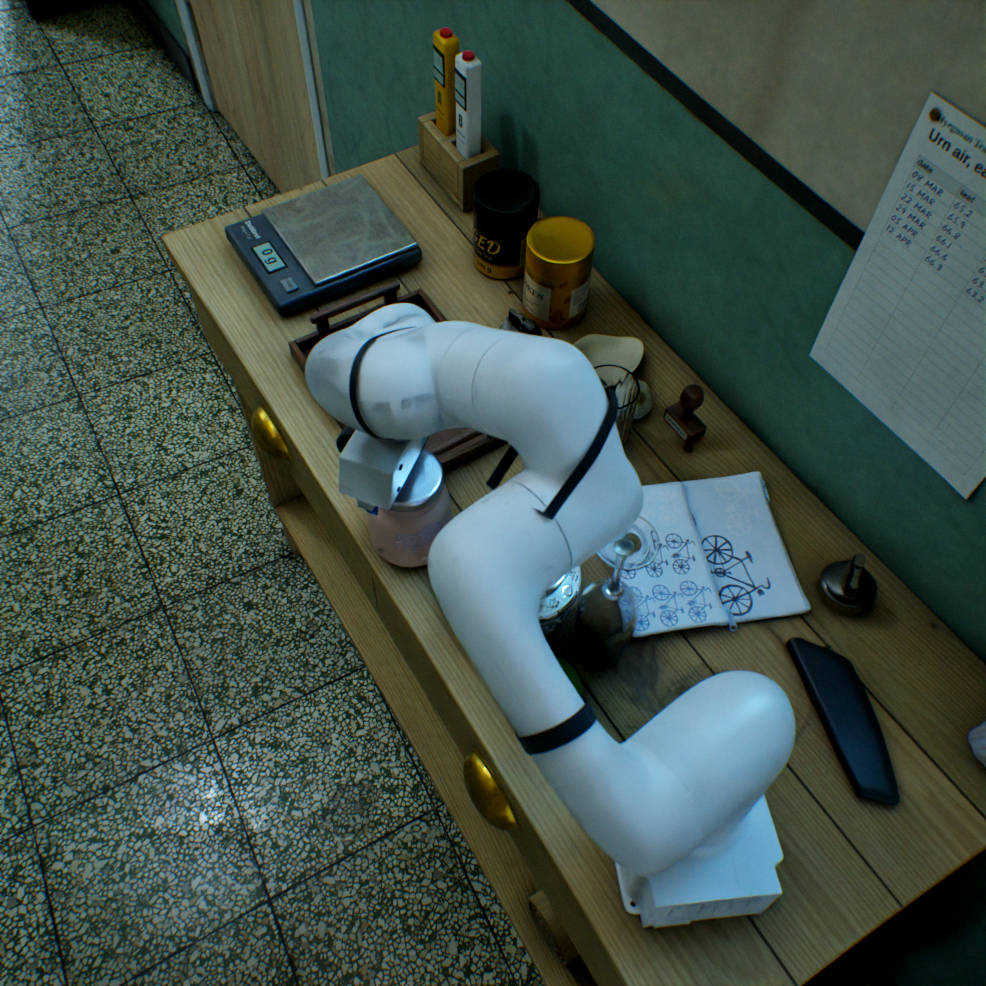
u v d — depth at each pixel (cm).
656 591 104.4
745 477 113.2
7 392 225.0
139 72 292.4
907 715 98.9
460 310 129.4
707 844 82.5
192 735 180.7
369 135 186.9
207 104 284.6
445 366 72.9
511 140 140.0
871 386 98.2
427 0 144.5
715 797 66.4
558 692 64.6
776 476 114.9
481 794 103.2
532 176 139.1
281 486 186.3
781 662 101.7
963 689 100.6
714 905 83.4
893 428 98.2
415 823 172.4
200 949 161.6
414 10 149.4
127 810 173.4
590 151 123.7
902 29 79.8
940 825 93.1
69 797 174.7
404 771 177.3
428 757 162.5
